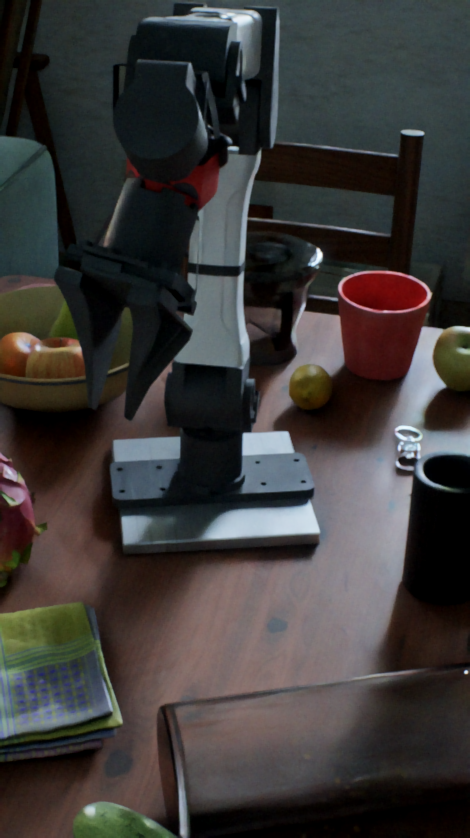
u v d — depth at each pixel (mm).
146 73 940
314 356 1700
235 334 1315
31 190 2151
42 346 1552
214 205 1282
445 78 3137
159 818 1065
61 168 3481
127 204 1001
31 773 1103
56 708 1142
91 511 1412
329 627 1262
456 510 1241
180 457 1411
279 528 1368
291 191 3357
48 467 1480
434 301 3143
